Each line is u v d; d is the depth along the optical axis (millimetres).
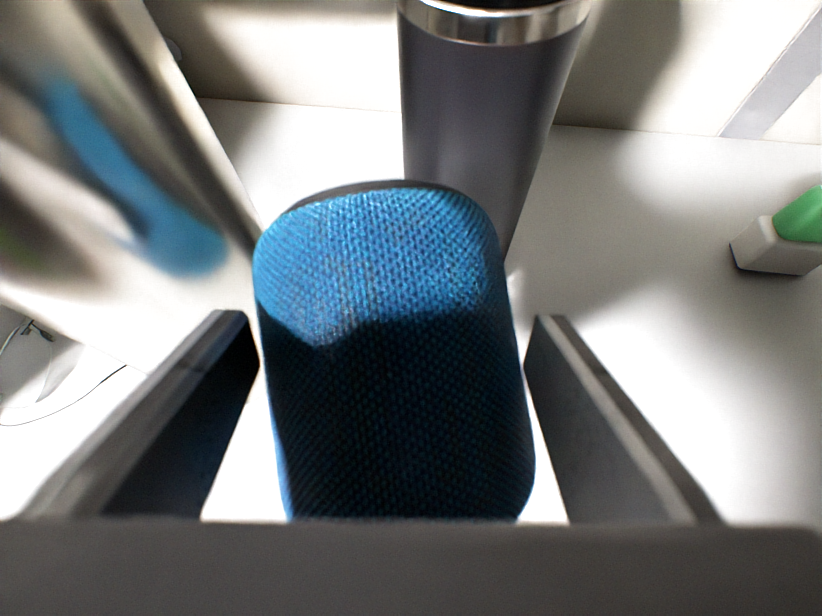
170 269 110
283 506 100
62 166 77
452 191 100
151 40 89
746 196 337
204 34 376
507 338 100
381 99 405
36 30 65
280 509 225
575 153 371
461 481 83
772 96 338
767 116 354
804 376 256
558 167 362
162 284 111
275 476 234
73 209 83
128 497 54
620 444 59
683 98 355
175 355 77
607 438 63
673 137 379
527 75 132
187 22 368
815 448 233
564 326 91
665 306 285
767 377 256
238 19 358
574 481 74
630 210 333
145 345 129
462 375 86
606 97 365
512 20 116
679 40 315
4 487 235
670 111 367
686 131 382
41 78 68
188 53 396
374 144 386
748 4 288
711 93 347
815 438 236
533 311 286
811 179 345
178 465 66
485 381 89
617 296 290
